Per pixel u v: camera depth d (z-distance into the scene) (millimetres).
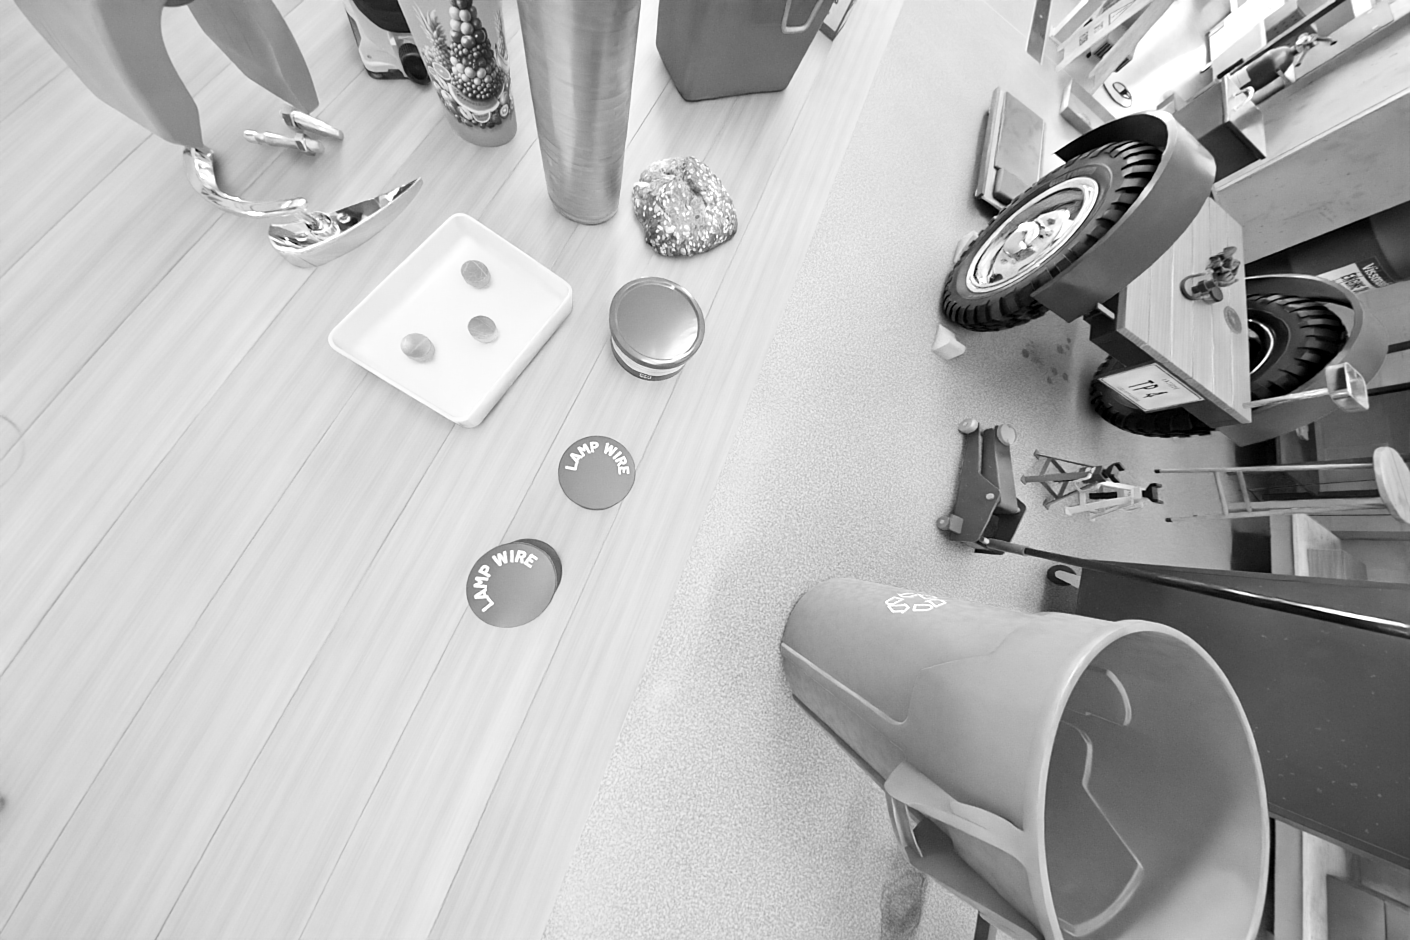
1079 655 548
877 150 1760
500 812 257
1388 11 1464
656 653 1115
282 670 236
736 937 1045
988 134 1923
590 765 277
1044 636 624
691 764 1090
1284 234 1873
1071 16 2341
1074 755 831
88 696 209
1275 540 1877
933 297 1700
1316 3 2694
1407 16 1418
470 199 322
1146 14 2155
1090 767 808
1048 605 1589
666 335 305
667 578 316
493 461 293
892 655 814
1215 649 1076
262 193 277
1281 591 1021
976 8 2238
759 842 1106
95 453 227
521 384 308
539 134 278
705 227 349
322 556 252
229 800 219
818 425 1410
